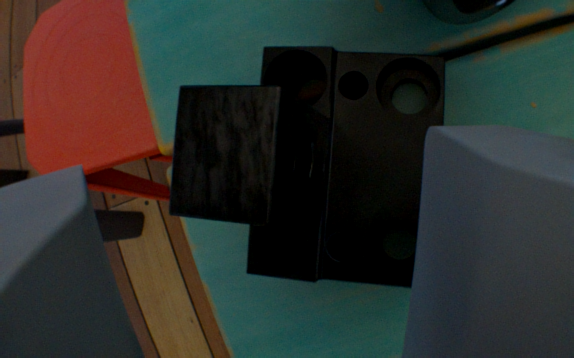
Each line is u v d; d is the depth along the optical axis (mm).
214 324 957
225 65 160
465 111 140
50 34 540
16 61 1133
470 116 140
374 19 147
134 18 170
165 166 988
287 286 153
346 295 148
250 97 83
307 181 108
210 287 160
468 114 140
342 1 150
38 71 543
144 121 495
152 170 996
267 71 131
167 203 986
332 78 126
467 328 50
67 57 528
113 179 755
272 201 82
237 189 83
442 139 59
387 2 146
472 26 139
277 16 155
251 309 156
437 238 63
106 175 748
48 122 533
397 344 144
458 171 53
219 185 84
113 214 907
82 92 519
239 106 83
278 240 147
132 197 1009
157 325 992
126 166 1014
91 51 518
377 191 127
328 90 125
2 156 1136
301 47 127
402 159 125
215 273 159
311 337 151
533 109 134
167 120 165
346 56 129
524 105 135
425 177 69
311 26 152
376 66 127
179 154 86
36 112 540
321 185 121
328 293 150
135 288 1006
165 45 166
